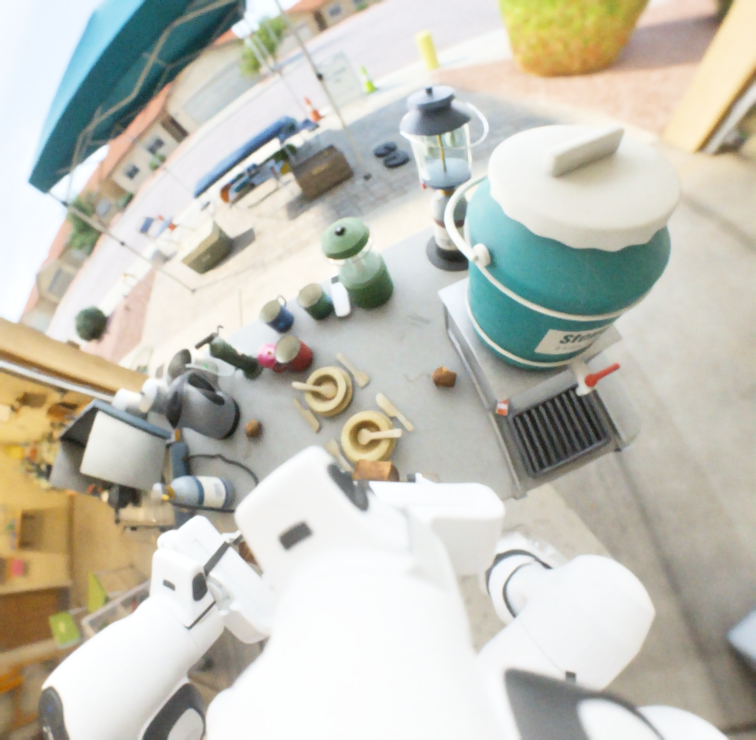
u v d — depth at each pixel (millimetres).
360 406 616
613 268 131
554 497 394
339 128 2831
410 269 678
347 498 106
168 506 754
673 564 367
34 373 1314
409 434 532
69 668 92
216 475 766
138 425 729
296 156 3048
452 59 2338
